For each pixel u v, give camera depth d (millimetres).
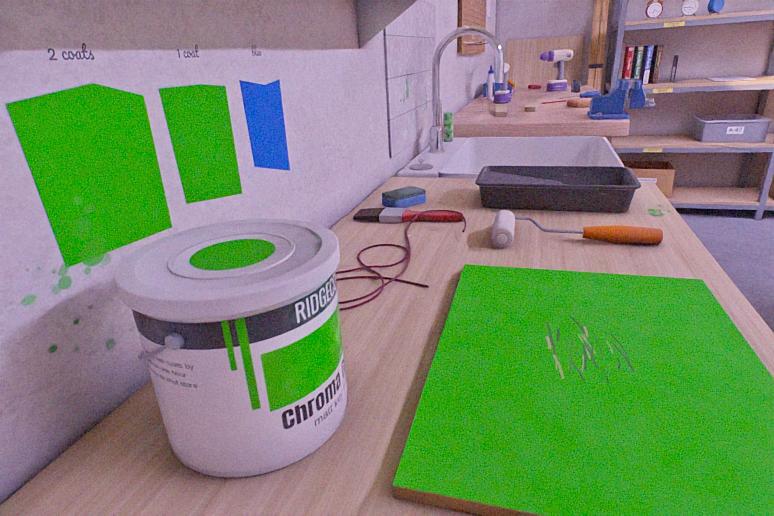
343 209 1014
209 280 342
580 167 1037
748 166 3502
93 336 452
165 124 519
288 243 403
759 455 358
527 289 617
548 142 1717
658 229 753
